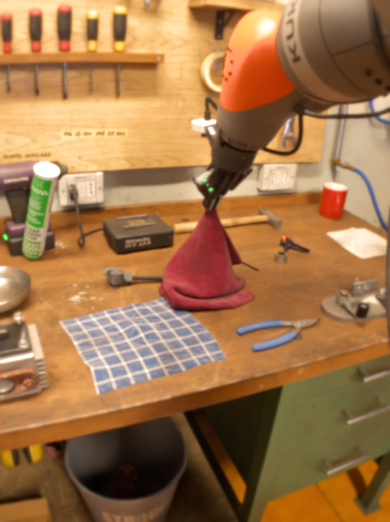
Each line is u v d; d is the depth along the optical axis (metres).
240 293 0.880
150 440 1.136
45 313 0.786
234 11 0.972
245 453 1.110
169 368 0.678
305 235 1.190
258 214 1.296
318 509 1.373
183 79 1.070
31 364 0.581
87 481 1.080
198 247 0.848
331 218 1.319
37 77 0.912
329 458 1.091
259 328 0.781
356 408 1.013
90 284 0.889
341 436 1.054
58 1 0.871
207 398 0.656
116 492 1.134
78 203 1.115
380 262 1.070
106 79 0.999
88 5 0.900
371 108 1.326
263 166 1.287
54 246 1.016
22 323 0.624
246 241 1.128
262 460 0.915
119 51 0.946
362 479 1.484
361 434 1.096
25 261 0.958
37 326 0.749
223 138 0.665
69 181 1.078
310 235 1.193
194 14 0.998
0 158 0.990
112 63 0.986
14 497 1.087
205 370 0.680
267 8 0.939
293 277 0.970
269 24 0.512
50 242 1.005
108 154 1.091
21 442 0.559
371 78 0.365
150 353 0.707
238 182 0.795
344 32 0.341
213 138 0.731
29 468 1.179
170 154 1.156
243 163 0.696
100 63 0.975
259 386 0.691
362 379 0.887
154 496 0.880
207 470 1.230
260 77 0.542
